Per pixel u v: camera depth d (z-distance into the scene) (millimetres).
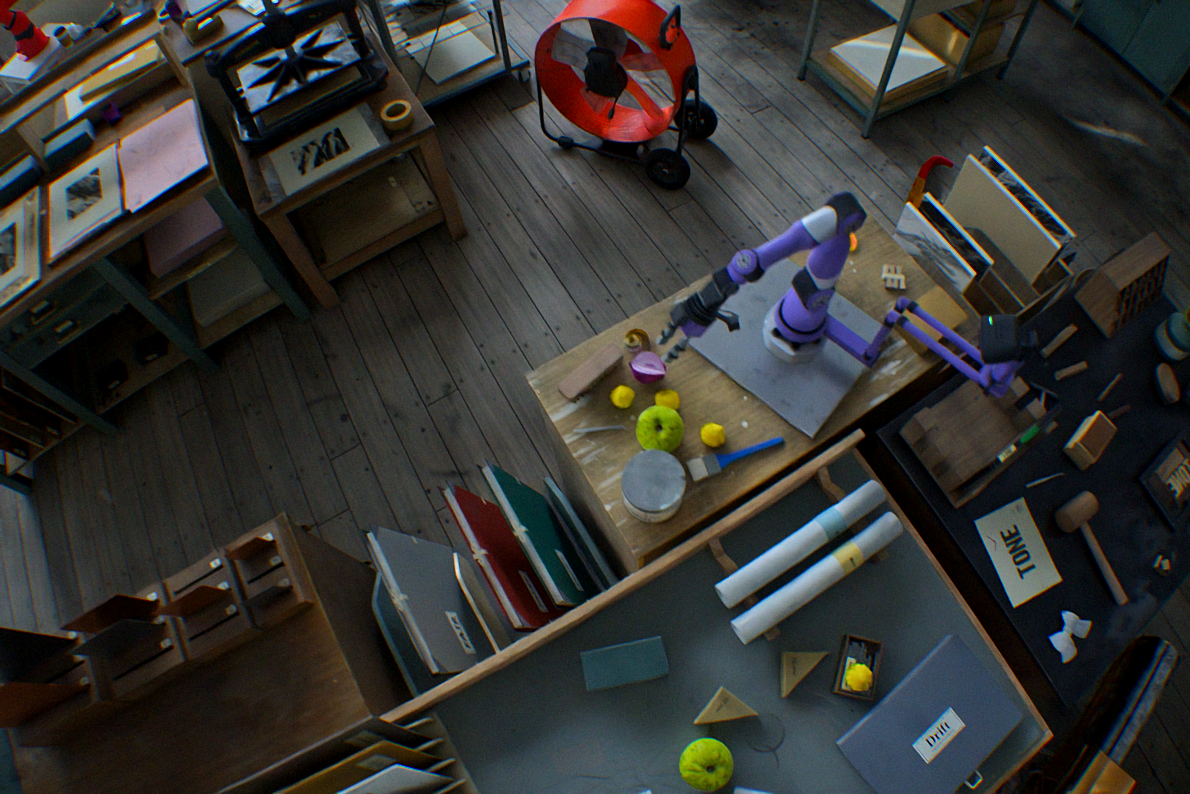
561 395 1523
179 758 1324
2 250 1846
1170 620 2009
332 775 987
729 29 3399
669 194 2898
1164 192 2873
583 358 1559
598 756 1203
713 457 1435
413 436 2476
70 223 1853
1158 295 1561
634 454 1458
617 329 1587
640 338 1559
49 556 2313
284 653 1433
